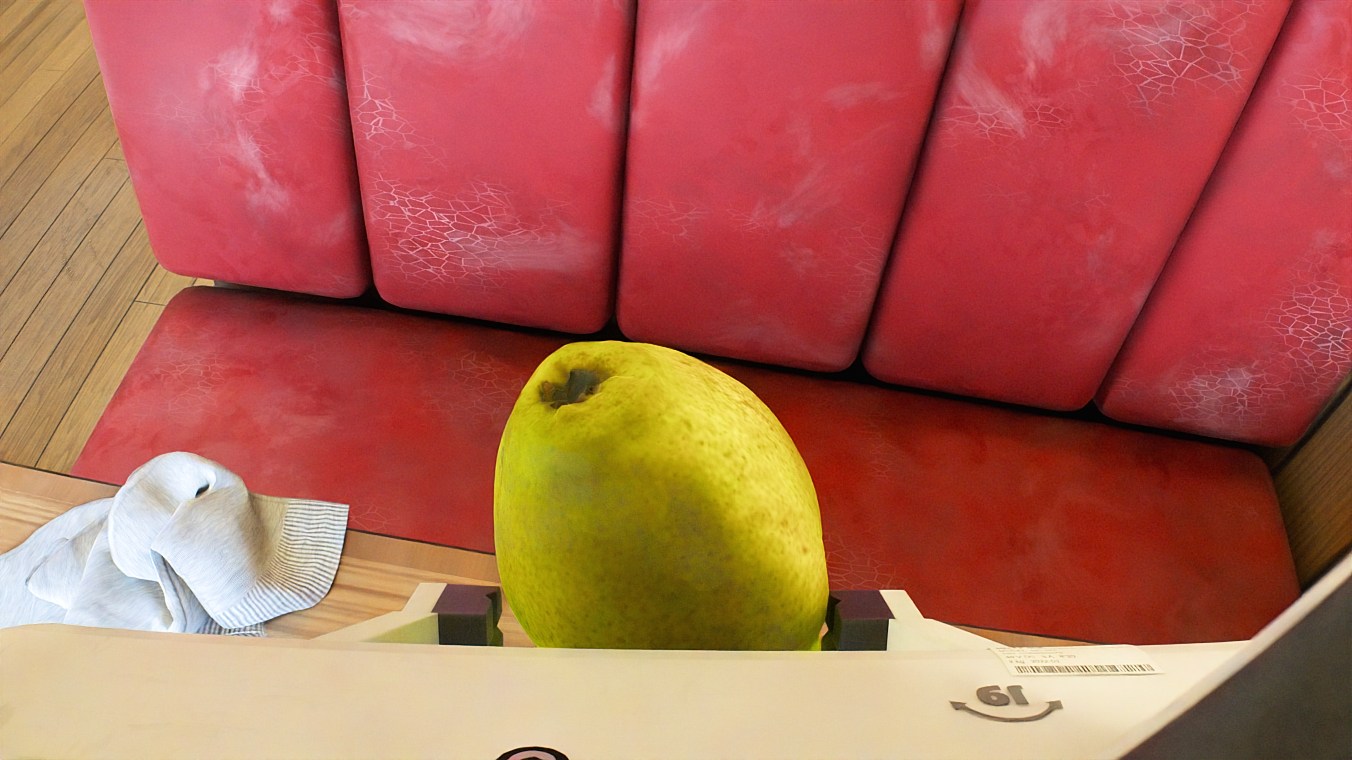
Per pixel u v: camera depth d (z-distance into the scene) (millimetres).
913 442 891
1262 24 613
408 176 789
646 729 110
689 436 154
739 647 154
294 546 432
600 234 818
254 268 878
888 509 844
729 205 778
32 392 1361
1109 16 627
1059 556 830
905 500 852
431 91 729
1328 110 648
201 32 705
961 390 898
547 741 106
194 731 103
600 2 667
